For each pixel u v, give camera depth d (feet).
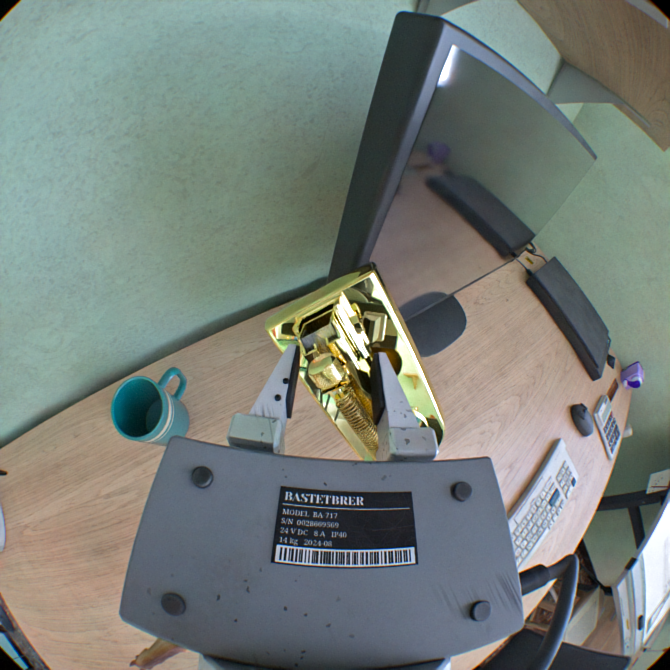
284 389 0.328
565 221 2.160
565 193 0.997
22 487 0.607
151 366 1.205
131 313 1.005
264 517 0.176
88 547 0.639
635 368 1.679
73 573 0.501
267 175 0.884
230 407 1.200
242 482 0.197
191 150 0.627
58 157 0.336
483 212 0.634
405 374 0.507
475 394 1.462
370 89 0.726
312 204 1.150
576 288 2.106
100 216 0.586
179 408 1.015
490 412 1.420
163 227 0.797
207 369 1.265
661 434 1.427
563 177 0.756
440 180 0.410
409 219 0.475
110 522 0.765
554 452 1.275
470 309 1.788
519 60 0.689
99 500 0.800
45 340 0.712
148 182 0.621
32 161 0.272
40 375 0.790
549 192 0.819
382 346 0.485
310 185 1.043
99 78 0.251
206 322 1.428
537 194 0.756
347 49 0.538
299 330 0.416
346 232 0.497
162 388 0.915
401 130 0.279
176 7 0.200
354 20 0.434
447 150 0.344
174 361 1.247
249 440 0.257
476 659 0.568
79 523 0.688
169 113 0.480
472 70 0.205
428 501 0.197
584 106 1.179
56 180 0.380
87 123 0.332
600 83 0.552
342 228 0.503
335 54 0.545
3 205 0.266
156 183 0.644
